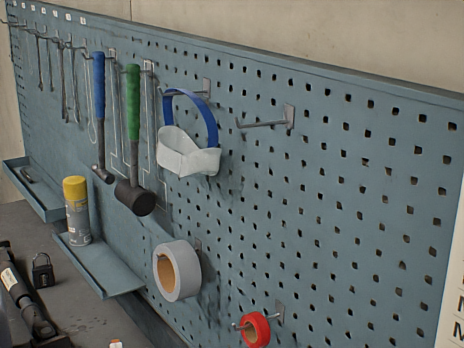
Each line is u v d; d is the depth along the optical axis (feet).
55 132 6.153
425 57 2.096
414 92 2.042
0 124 9.150
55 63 5.655
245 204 3.171
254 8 2.908
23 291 5.362
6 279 5.605
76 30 4.945
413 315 2.270
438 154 2.016
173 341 4.547
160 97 3.810
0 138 9.386
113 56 4.343
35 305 5.185
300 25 2.639
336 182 2.499
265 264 3.120
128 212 4.753
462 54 1.967
